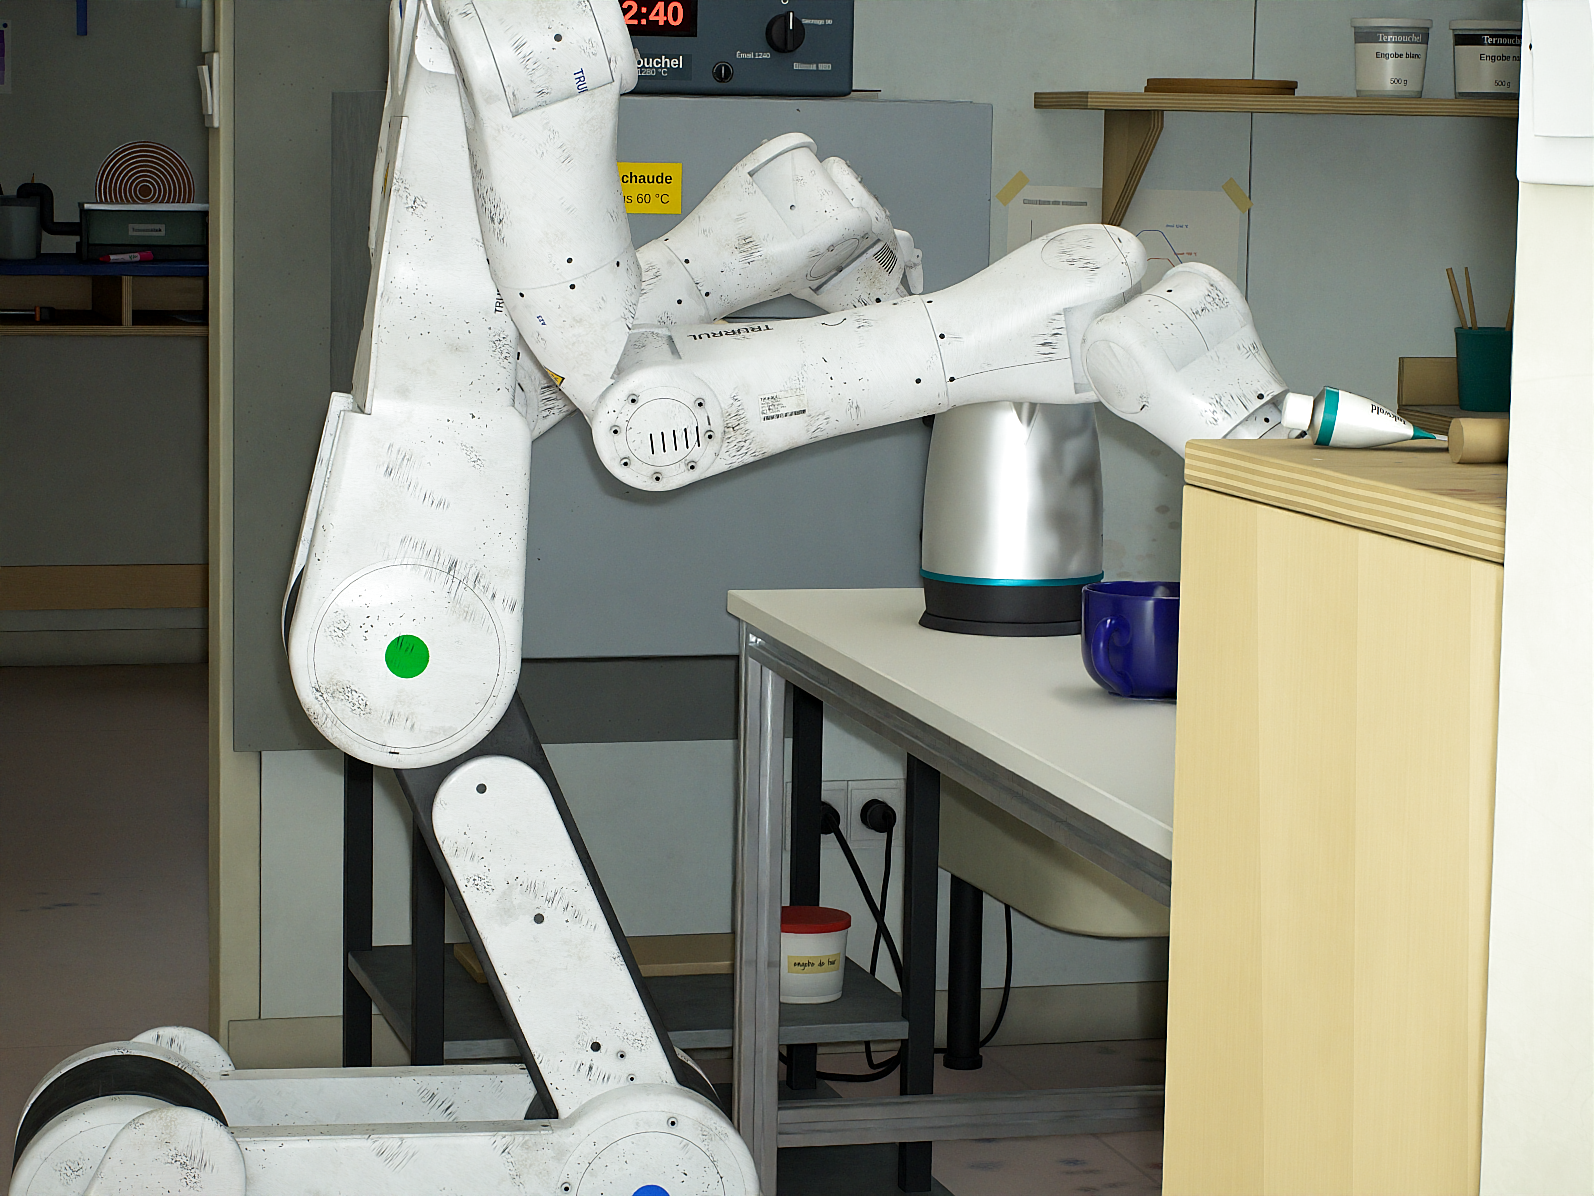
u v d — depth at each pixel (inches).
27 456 317.62
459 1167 106.44
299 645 104.14
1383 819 60.51
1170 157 190.30
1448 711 58.18
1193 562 68.15
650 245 119.04
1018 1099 147.65
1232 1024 66.70
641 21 154.23
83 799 258.28
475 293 105.59
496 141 97.02
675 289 118.13
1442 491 59.20
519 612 105.04
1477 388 190.59
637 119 153.73
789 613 137.84
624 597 155.88
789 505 157.21
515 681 105.29
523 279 98.86
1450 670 58.09
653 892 187.85
